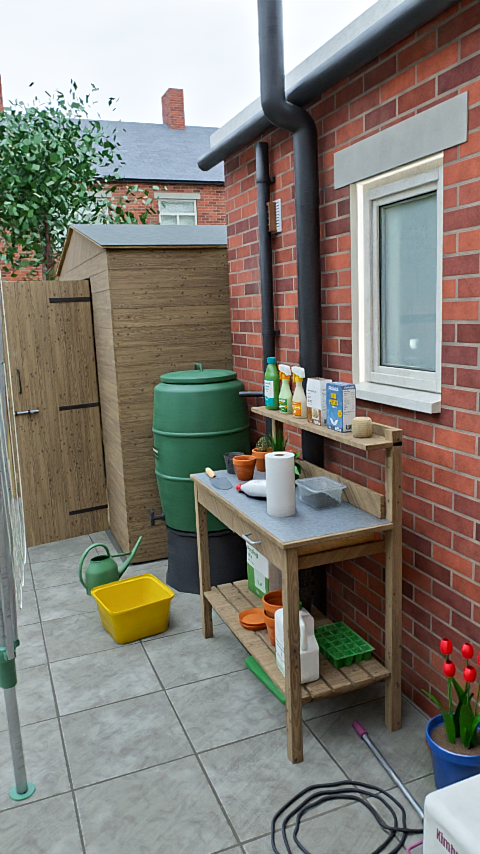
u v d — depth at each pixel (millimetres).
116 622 3179
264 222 3371
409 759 2321
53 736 2531
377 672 2431
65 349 4558
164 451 3677
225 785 2234
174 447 3622
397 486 2306
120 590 3504
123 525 4350
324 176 2875
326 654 2537
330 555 2297
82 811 2138
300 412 2801
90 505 4810
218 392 3581
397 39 2123
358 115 2576
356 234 2735
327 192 2865
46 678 2945
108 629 3308
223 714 2631
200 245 4076
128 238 4231
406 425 2497
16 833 2054
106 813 2126
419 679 2591
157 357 4113
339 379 2941
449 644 2109
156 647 3183
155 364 4115
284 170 3233
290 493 2429
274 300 3507
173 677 2915
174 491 3684
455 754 2035
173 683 2867
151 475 4217
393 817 2049
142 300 4022
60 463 4646
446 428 2275
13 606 2166
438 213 2257
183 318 4138
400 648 2426
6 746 2482
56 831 2057
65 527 4729
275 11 2655
